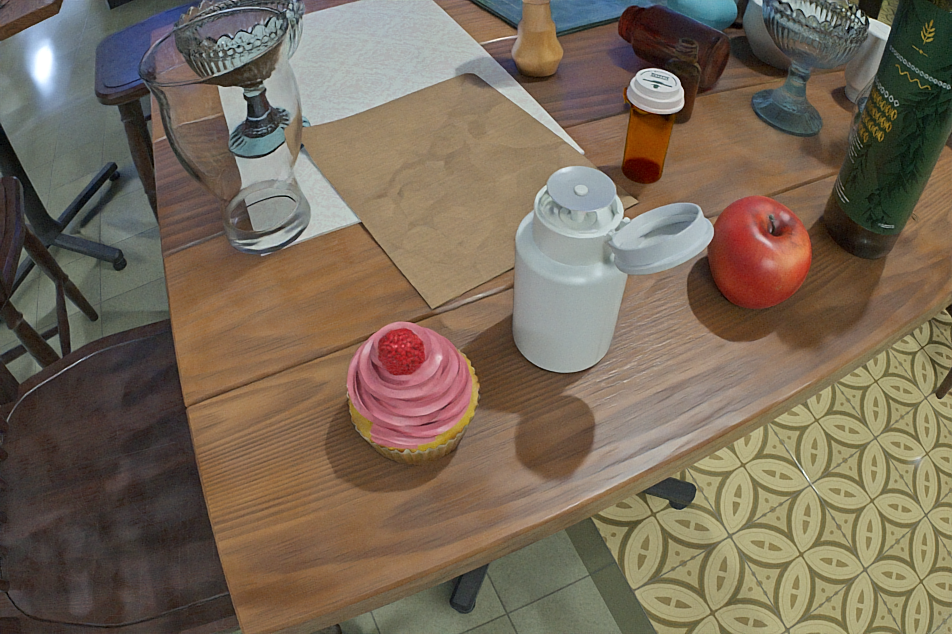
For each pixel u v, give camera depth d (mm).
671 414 330
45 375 713
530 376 347
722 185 441
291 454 321
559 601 973
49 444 650
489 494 306
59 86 2100
